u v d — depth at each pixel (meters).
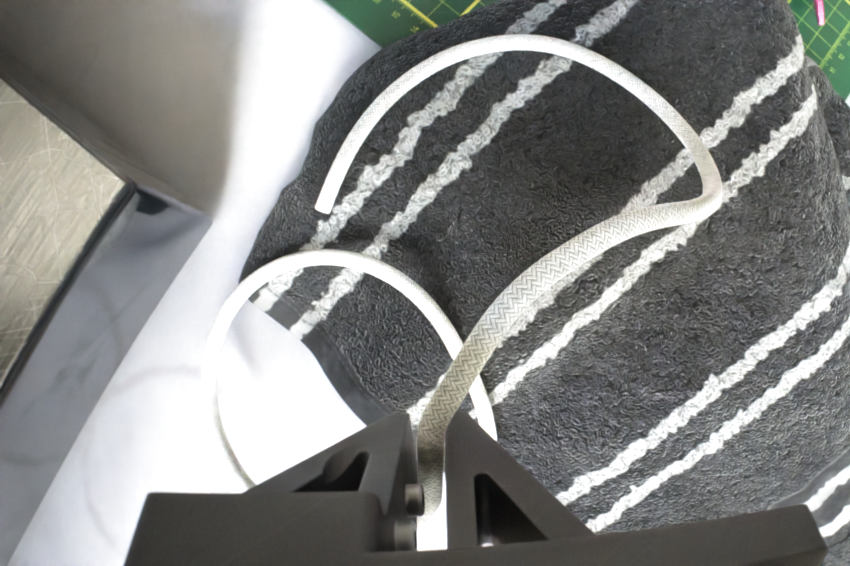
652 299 0.219
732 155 0.210
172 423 0.201
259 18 0.223
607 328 0.219
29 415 0.144
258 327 0.213
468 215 0.210
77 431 0.180
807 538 0.073
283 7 0.225
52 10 0.201
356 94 0.199
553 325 0.208
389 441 0.105
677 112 0.194
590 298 0.210
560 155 0.208
